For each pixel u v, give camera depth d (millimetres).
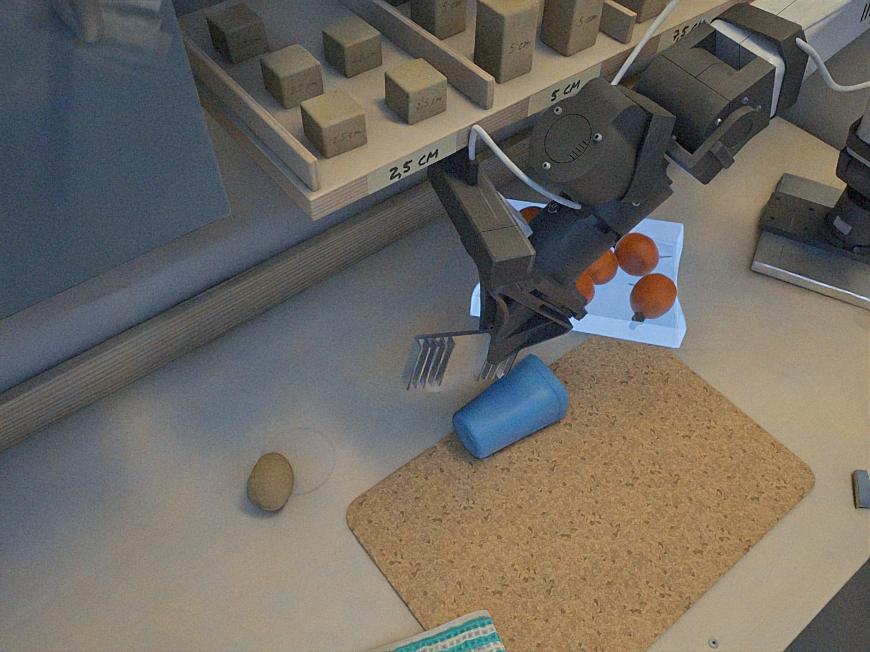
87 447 711
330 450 712
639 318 780
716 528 663
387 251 883
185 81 338
